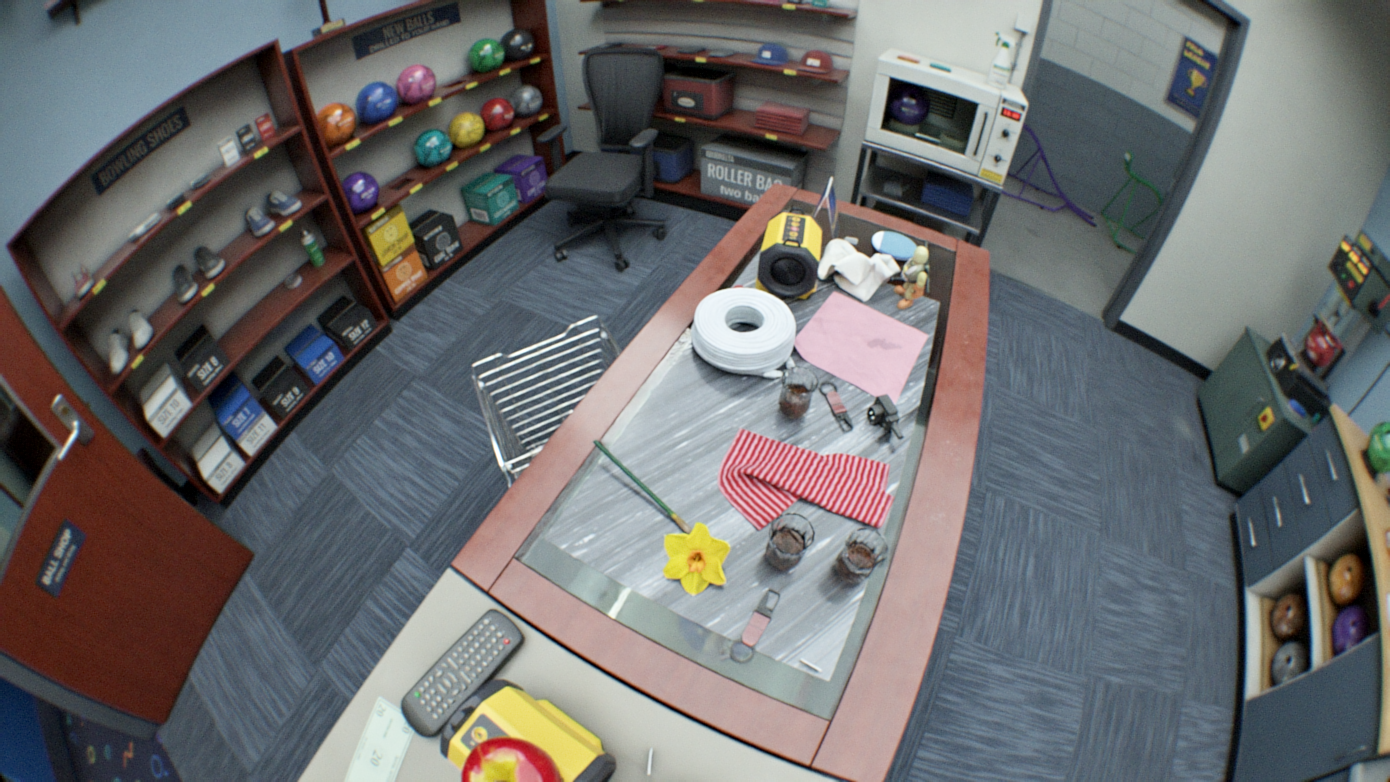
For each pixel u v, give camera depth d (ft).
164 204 3.446
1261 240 4.350
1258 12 2.078
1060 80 9.378
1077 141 10.260
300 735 3.202
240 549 4.293
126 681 2.118
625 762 1.370
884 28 6.319
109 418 3.308
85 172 2.059
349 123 5.223
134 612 2.519
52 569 1.430
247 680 3.439
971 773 3.266
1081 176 10.868
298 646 3.907
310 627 4.096
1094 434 5.948
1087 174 10.706
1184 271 5.862
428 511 5.272
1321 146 2.406
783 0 6.644
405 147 7.016
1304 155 2.814
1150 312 6.806
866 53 6.797
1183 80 6.871
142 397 3.679
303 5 4.007
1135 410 6.231
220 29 3.053
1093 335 7.459
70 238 2.140
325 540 4.870
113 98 2.045
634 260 8.525
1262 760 1.522
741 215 9.251
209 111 3.528
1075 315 7.829
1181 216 5.344
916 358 2.657
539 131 9.505
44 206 1.372
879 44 6.569
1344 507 1.934
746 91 8.284
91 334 2.807
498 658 1.558
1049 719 3.475
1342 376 3.014
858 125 7.846
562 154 9.712
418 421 6.163
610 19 8.200
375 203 6.373
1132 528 4.852
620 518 2.030
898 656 1.609
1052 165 11.227
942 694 3.888
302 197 5.278
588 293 7.919
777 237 2.731
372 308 7.065
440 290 8.100
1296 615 2.436
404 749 1.294
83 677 1.454
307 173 5.097
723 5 7.151
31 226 1.452
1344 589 1.624
